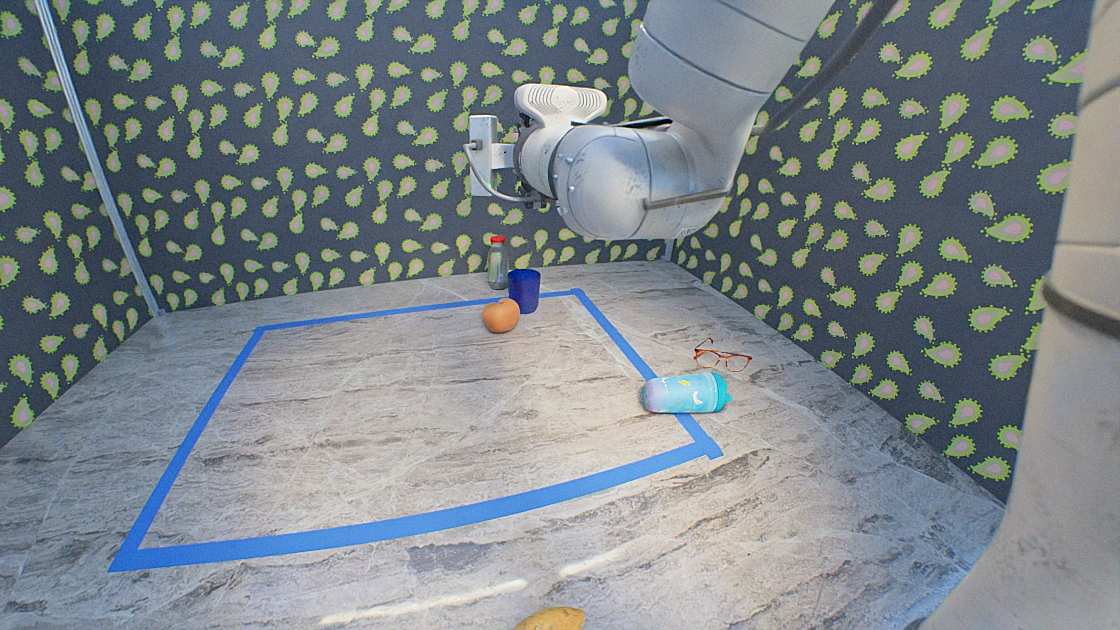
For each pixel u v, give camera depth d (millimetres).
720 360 823
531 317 960
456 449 565
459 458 549
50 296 512
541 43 908
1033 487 59
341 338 823
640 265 1353
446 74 876
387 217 1022
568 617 319
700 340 899
